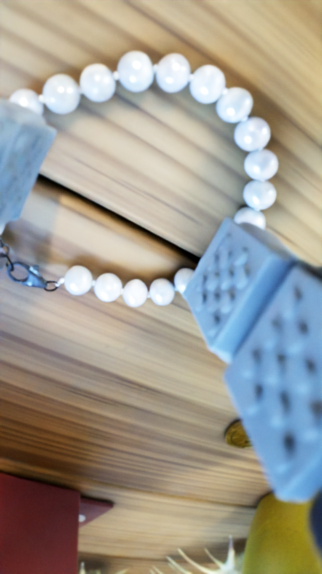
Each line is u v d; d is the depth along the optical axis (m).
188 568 0.338
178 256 0.104
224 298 0.055
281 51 0.072
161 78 0.068
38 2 0.063
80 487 0.189
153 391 0.138
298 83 0.076
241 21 0.068
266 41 0.070
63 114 0.077
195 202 0.093
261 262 0.051
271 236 0.060
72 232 0.095
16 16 0.064
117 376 0.131
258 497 0.219
